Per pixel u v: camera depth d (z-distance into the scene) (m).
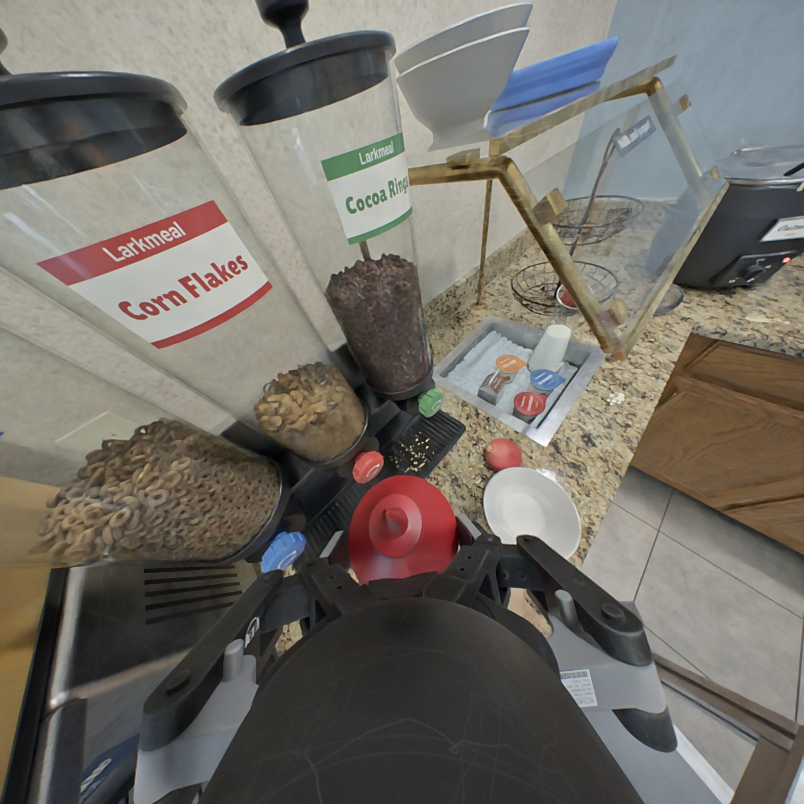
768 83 0.631
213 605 0.320
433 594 0.070
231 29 0.262
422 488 0.164
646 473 1.075
